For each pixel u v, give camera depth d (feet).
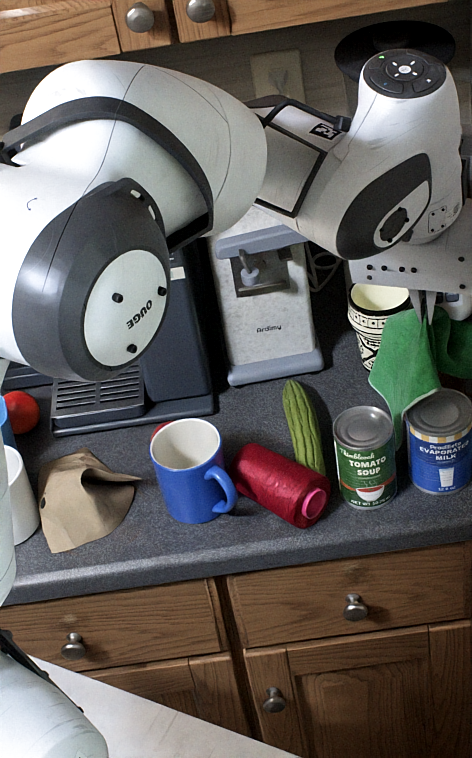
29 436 4.808
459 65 5.214
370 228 3.087
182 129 2.297
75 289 1.957
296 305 4.668
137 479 4.378
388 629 4.686
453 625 4.659
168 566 4.205
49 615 4.417
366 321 4.562
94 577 4.217
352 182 3.058
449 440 4.059
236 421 4.701
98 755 2.388
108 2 3.825
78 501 4.249
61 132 2.206
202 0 3.752
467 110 5.371
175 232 2.492
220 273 4.516
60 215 2.009
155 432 4.506
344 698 4.950
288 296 4.632
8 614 4.396
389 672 4.856
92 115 2.163
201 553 4.206
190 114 2.323
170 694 4.877
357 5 3.888
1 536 2.247
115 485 4.444
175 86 2.331
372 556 4.315
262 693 4.875
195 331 4.519
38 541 4.361
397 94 3.038
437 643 4.716
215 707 4.922
